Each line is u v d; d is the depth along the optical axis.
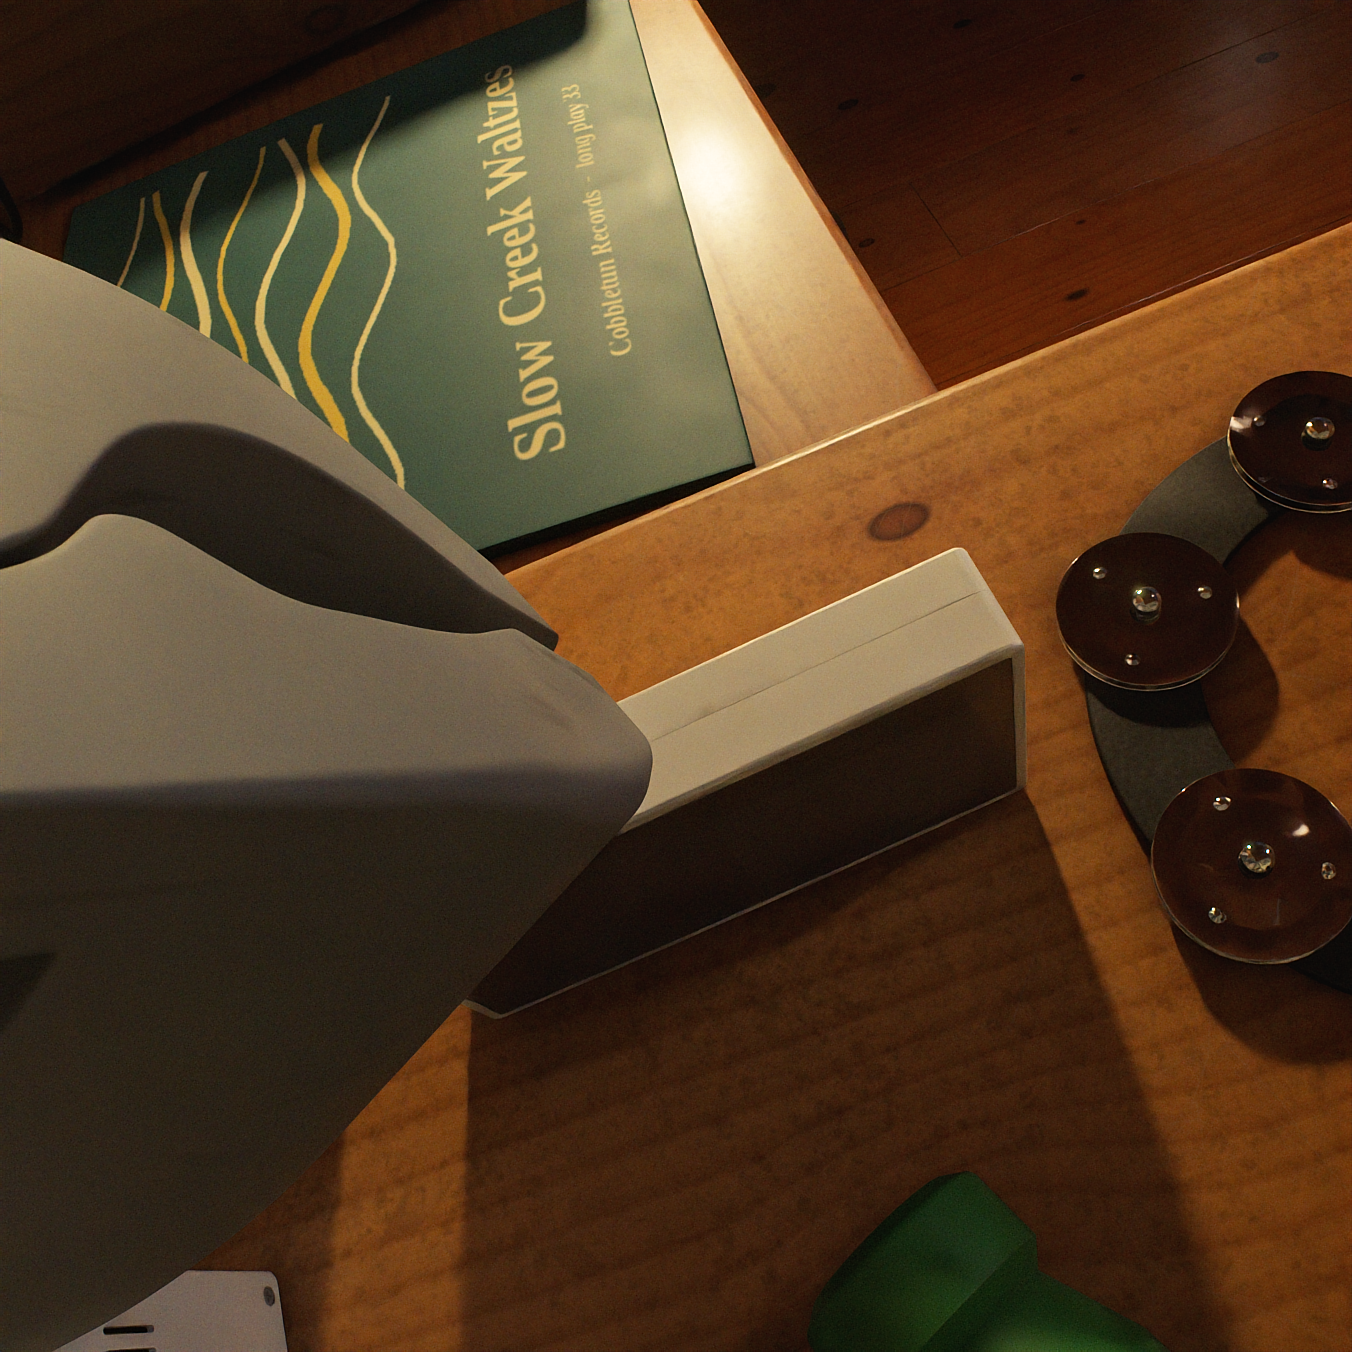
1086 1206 0.211
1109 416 0.292
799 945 0.251
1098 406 0.295
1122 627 0.256
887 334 0.391
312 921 0.072
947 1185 0.188
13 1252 0.078
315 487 0.104
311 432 0.113
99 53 0.541
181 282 0.516
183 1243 0.104
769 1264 0.221
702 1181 0.232
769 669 0.205
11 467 0.064
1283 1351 0.191
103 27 0.532
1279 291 0.296
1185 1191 0.207
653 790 0.200
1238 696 0.249
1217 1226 0.203
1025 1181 0.216
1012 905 0.242
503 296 0.445
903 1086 0.231
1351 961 0.214
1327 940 0.214
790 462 0.314
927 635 0.200
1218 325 0.296
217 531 0.101
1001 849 0.248
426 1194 0.247
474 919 0.093
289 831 0.062
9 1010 0.056
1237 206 1.247
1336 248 0.297
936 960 0.241
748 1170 0.231
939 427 0.305
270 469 0.100
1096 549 0.268
